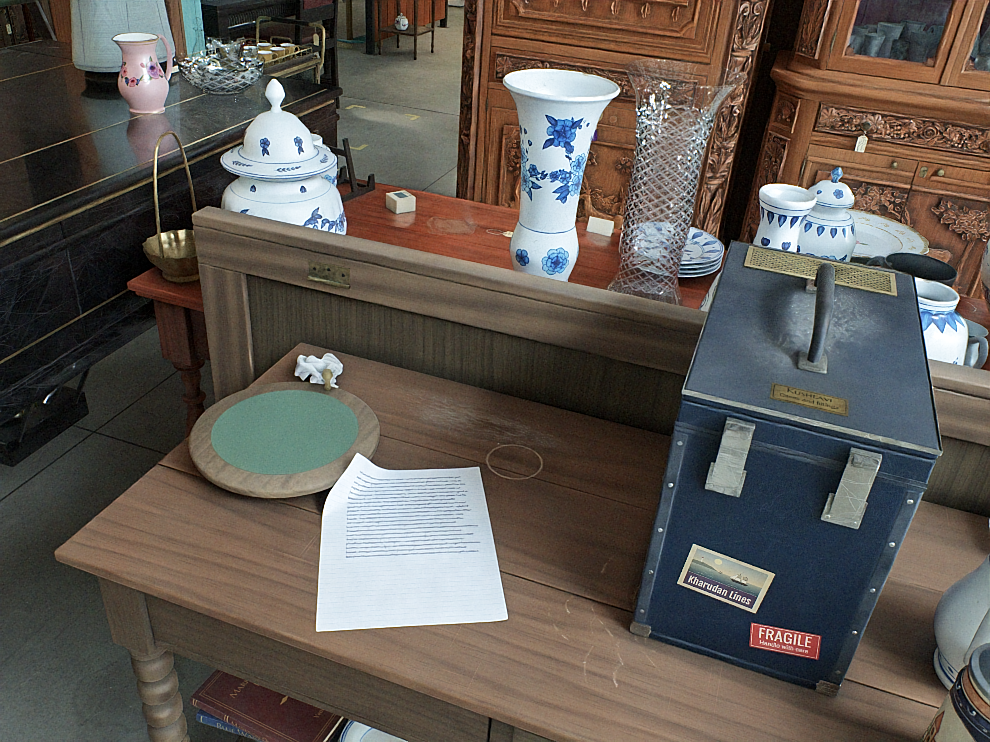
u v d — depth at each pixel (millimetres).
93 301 1632
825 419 763
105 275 1646
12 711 1672
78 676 1750
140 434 2455
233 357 1549
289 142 1447
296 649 998
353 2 9165
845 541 809
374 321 1412
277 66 4002
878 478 765
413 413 1308
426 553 1051
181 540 1043
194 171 1825
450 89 6174
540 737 913
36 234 1467
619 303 1241
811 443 772
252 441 1151
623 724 862
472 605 983
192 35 4075
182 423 2513
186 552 1026
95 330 1656
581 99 1283
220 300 1494
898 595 1044
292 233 1380
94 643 1823
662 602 926
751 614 891
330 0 5136
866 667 945
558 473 1205
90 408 2547
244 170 1434
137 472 2311
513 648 935
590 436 1287
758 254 1080
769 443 787
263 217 1458
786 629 884
